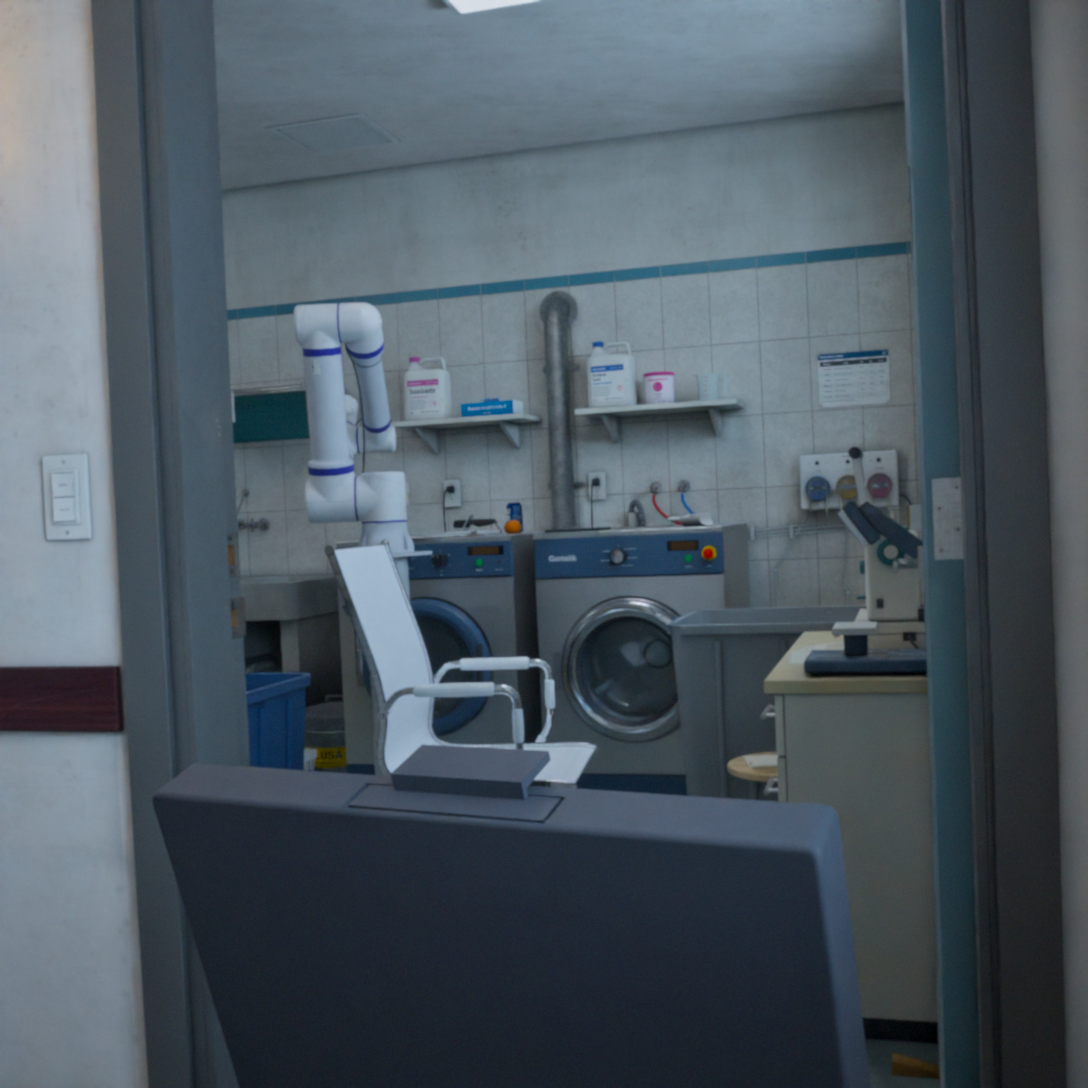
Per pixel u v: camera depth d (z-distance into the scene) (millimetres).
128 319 1643
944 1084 1613
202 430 1693
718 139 5146
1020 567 1342
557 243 5356
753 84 4652
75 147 1675
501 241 5427
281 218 5721
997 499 1346
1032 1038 1355
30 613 1722
